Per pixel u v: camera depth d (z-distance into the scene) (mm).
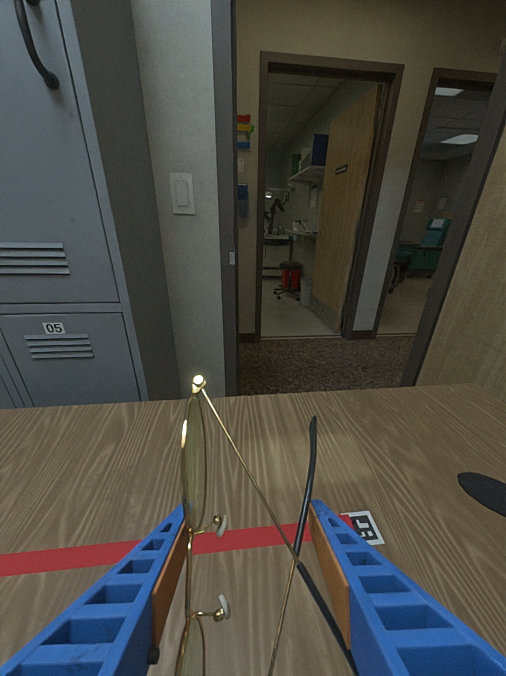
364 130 2130
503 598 285
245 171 1963
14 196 464
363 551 75
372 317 2623
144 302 667
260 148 1901
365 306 2561
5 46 384
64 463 427
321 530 86
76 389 645
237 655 243
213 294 969
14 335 571
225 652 245
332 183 2743
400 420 537
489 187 868
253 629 259
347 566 69
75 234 500
